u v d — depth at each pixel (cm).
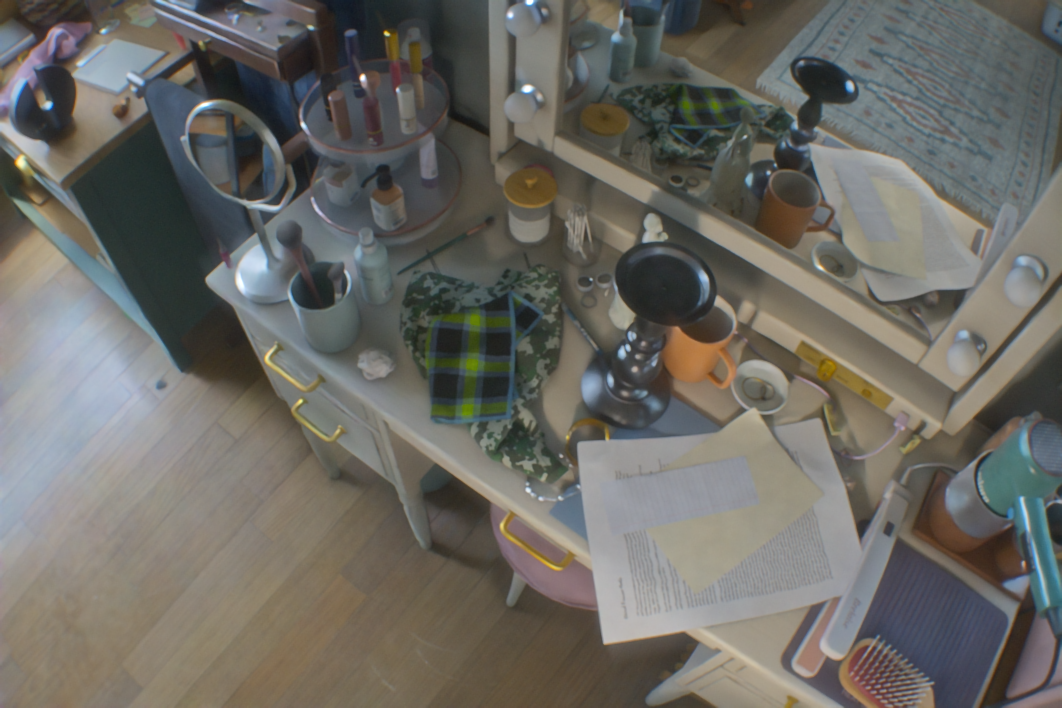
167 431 173.9
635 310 73.4
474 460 90.5
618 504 87.5
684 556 84.4
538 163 110.0
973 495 76.2
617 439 92.0
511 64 97.9
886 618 80.4
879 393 93.0
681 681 109.5
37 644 143.4
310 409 125.1
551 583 115.0
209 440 173.1
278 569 157.8
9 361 182.6
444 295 101.1
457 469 90.6
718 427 93.2
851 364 93.6
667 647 151.6
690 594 82.1
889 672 75.2
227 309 192.8
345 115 91.2
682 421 93.5
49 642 144.1
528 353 96.5
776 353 99.4
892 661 76.0
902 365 93.7
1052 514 77.2
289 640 149.8
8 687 136.9
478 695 145.7
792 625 80.5
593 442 89.5
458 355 95.2
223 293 102.6
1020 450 68.0
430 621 153.5
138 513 162.5
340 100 88.7
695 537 85.5
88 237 182.6
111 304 193.2
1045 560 63.8
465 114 122.4
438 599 156.1
